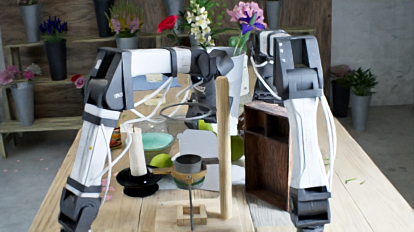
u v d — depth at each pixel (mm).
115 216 1319
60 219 1119
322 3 4624
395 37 4764
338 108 4650
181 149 1401
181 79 2640
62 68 4146
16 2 4479
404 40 4778
